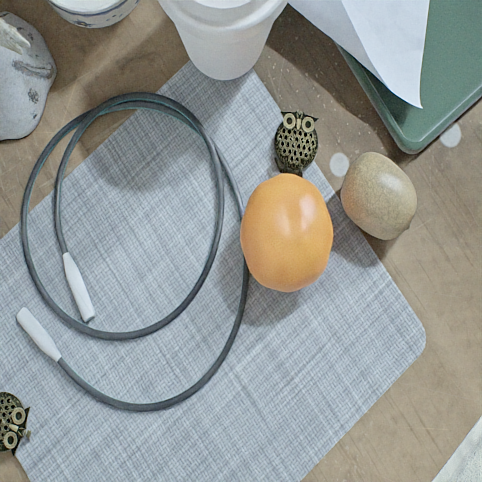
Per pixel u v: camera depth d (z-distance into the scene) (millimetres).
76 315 618
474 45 652
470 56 650
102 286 622
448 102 645
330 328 619
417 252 630
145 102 639
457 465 604
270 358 615
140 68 650
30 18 656
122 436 605
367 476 605
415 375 616
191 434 606
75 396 609
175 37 655
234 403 610
